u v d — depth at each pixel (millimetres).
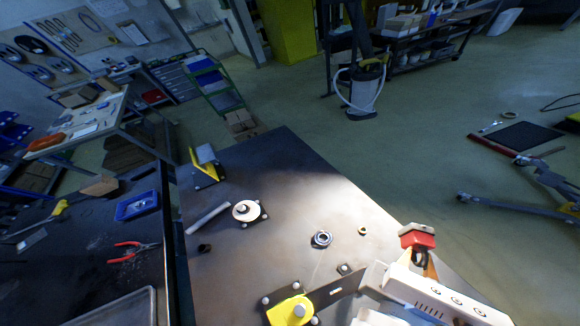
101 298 528
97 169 2573
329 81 2450
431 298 156
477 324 142
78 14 2507
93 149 3028
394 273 176
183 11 4532
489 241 1100
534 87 1914
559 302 881
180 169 863
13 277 639
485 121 1737
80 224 749
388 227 500
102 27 2709
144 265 570
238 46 4876
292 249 512
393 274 175
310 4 3148
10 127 2754
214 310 452
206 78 2511
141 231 662
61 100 1955
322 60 3652
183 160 2301
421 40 2158
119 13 2673
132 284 537
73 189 2359
